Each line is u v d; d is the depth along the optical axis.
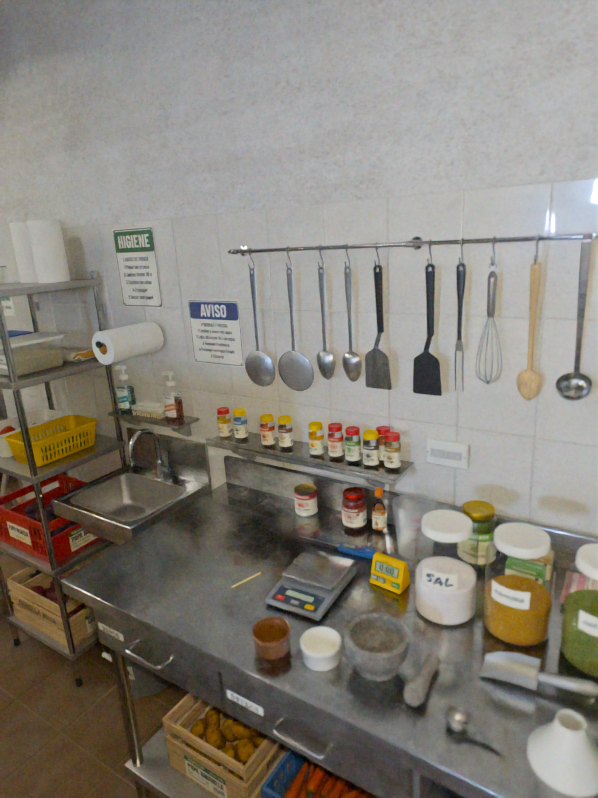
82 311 2.294
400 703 1.037
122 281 2.098
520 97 1.217
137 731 1.687
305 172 1.556
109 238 2.080
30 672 2.393
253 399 1.898
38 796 1.848
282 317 1.734
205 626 1.276
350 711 1.027
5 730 2.110
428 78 1.310
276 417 1.861
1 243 2.165
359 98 1.415
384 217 1.460
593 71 1.132
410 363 1.534
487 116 1.263
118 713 2.156
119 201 2.001
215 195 1.753
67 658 2.461
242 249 1.690
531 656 1.129
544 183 1.233
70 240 2.210
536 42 1.173
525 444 1.418
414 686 1.025
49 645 2.337
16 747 2.035
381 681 1.090
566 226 1.232
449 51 1.270
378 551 1.530
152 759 1.732
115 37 1.803
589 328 1.262
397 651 1.057
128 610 1.349
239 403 1.940
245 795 1.508
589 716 0.986
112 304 2.176
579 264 1.238
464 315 1.416
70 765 1.952
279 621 1.221
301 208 1.591
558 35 1.148
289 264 1.666
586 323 1.263
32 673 2.387
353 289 1.570
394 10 1.311
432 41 1.284
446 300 1.429
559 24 1.142
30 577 3.089
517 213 1.280
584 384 1.278
